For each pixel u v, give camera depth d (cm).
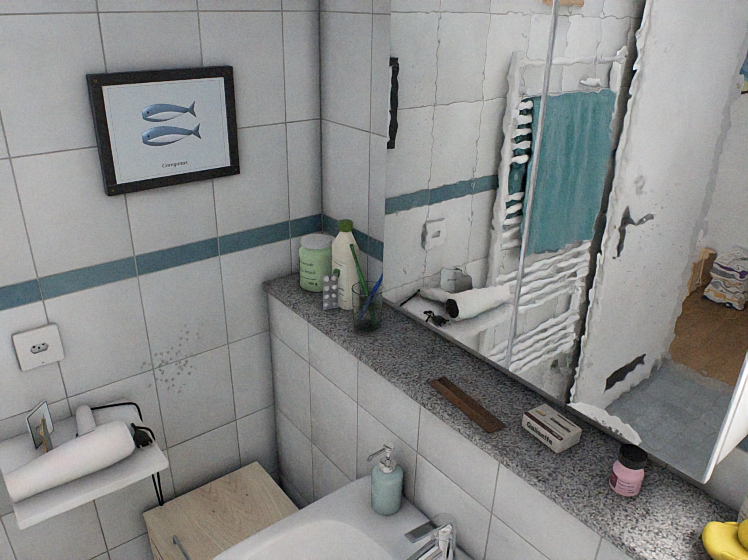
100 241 125.0
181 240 136.7
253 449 174.0
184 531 149.2
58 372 129.1
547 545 96.1
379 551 116.1
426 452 116.9
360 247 149.0
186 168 129.5
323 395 145.9
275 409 172.5
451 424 106.3
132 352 138.8
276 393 168.9
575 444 100.3
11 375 122.9
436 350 126.6
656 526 84.3
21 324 120.6
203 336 149.6
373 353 125.0
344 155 144.5
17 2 100.9
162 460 122.6
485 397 111.9
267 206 147.9
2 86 104.0
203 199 136.5
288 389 161.6
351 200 147.0
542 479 92.7
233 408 163.8
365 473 139.1
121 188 121.7
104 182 120.2
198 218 137.4
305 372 150.6
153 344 141.5
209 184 136.1
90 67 112.0
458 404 109.2
